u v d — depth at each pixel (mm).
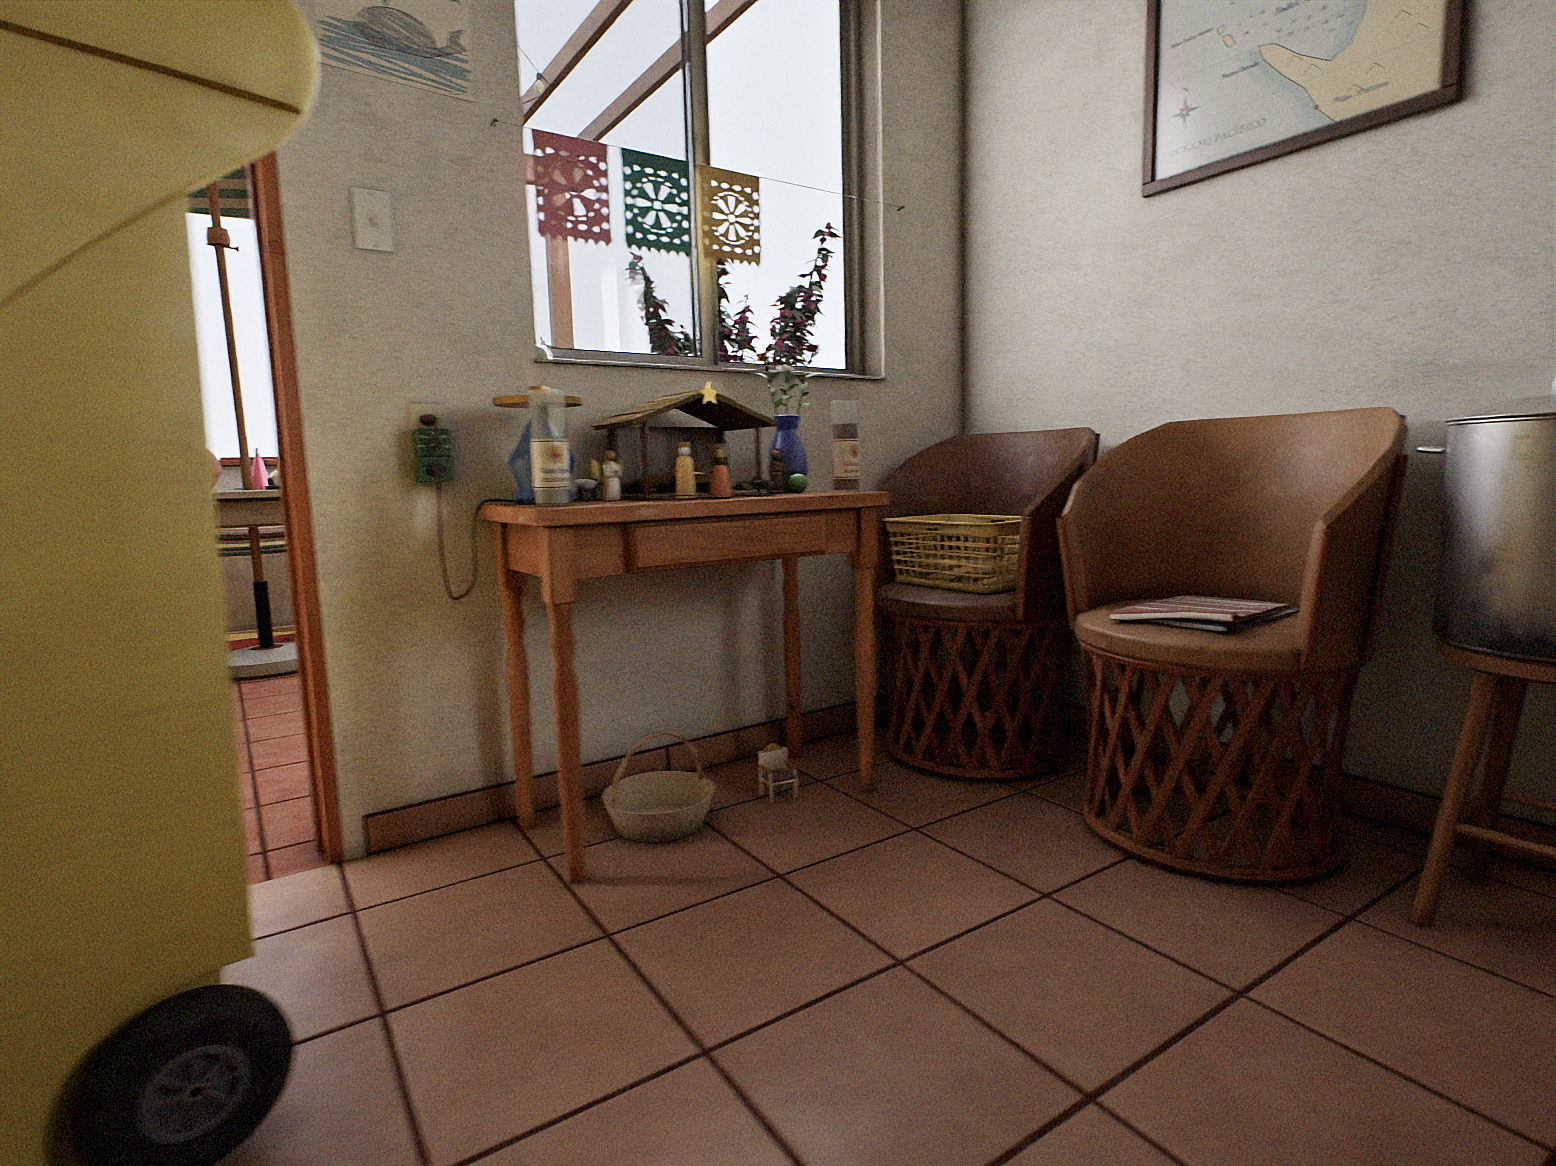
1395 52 1561
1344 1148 905
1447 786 1302
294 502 1554
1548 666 1154
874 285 2346
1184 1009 1141
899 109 2297
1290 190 1737
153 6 812
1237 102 1799
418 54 1606
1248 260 1818
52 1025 836
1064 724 2325
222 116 870
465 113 1664
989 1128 945
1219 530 1816
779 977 1237
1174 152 1921
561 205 1775
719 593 2100
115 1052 849
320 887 1549
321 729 1612
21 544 795
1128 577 1854
